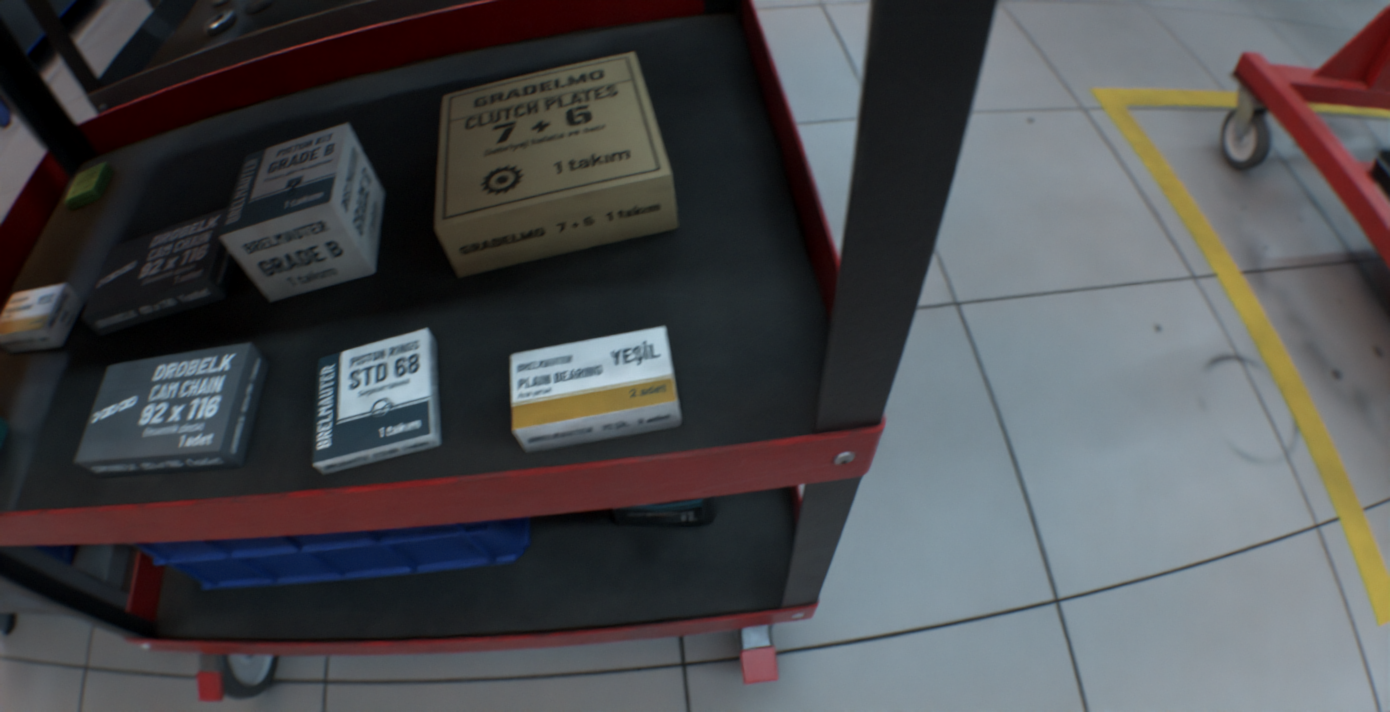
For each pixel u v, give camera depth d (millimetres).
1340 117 1219
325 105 559
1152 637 703
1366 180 812
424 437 350
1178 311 951
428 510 323
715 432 353
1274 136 1176
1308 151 904
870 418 293
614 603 628
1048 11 1443
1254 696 640
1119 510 794
